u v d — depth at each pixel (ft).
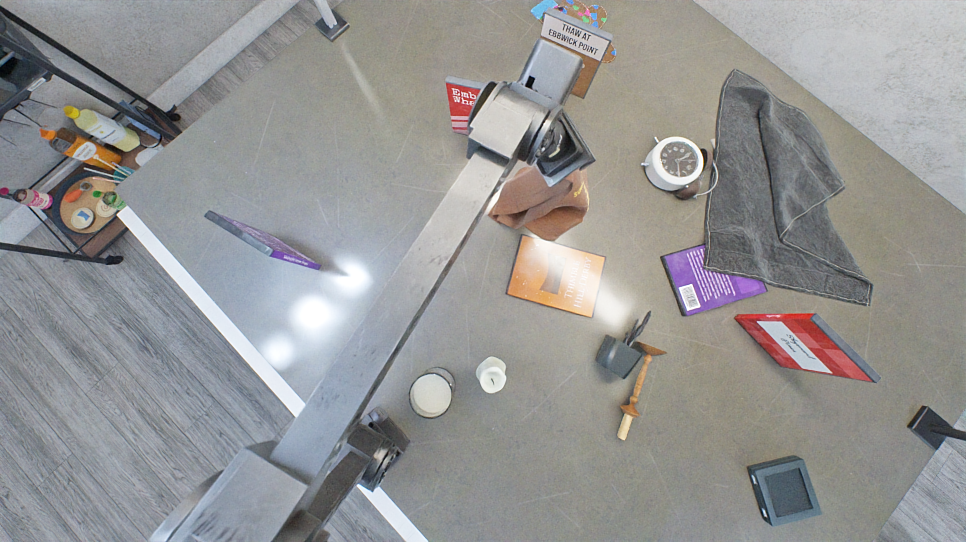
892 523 5.060
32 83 3.450
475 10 2.987
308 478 0.766
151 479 5.078
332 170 2.743
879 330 2.574
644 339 2.551
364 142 2.783
